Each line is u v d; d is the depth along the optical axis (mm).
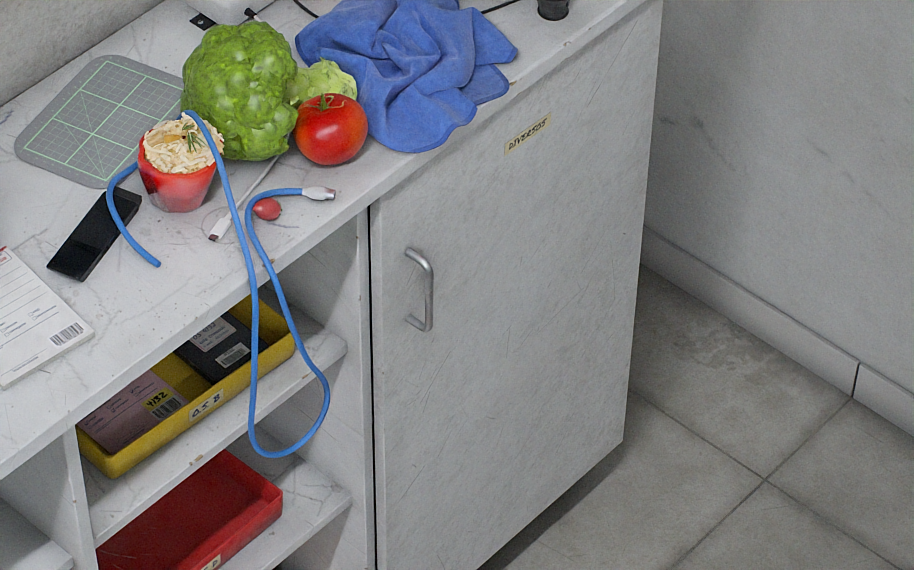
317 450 2797
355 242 2485
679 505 3267
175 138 2334
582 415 3081
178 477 2485
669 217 3488
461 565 3032
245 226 2358
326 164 2399
